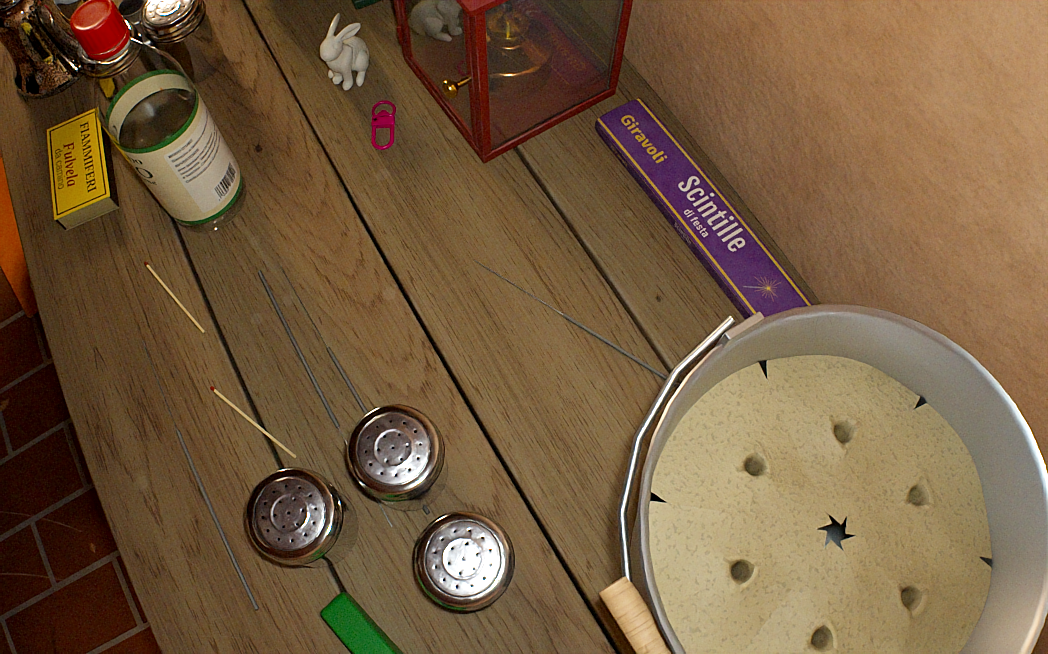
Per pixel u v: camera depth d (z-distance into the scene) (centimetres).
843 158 53.0
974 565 38.9
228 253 63.7
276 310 61.6
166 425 57.9
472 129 64.4
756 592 38.3
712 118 66.4
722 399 42.3
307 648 52.2
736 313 63.0
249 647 52.0
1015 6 33.4
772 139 59.8
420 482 48.2
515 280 63.5
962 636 37.6
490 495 56.9
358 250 64.1
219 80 70.8
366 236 64.7
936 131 43.3
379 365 60.4
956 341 50.9
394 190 66.4
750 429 41.6
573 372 60.7
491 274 63.6
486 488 57.1
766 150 61.4
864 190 52.6
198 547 54.5
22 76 68.1
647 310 62.8
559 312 62.3
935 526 39.7
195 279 63.1
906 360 41.5
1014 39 34.6
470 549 46.8
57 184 63.5
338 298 62.4
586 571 55.0
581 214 66.0
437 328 61.7
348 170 67.1
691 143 69.2
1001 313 45.4
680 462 41.0
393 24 73.7
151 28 62.4
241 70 71.3
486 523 47.6
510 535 55.8
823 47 48.8
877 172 50.4
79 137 65.5
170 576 53.6
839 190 55.3
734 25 56.4
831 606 37.8
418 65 68.5
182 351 60.3
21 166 66.8
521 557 55.3
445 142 68.4
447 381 60.1
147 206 65.3
